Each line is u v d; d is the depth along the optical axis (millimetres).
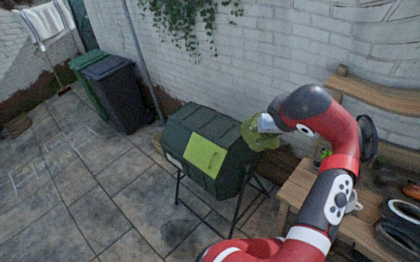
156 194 2273
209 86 2029
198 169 1342
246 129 867
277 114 611
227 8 1424
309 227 363
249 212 1973
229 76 1771
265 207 1982
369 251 832
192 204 2124
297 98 504
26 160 3007
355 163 424
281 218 1265
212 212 2031
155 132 3010
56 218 2181
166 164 2553
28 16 1518
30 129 3645
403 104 818
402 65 882
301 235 360
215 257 409
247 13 1343
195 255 1764
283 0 1129
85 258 1813
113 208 2222
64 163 2835
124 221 2094
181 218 2035
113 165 2676
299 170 1197
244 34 1449
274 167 2019
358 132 469
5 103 3778
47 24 1631
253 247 512
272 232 1801
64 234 2022
